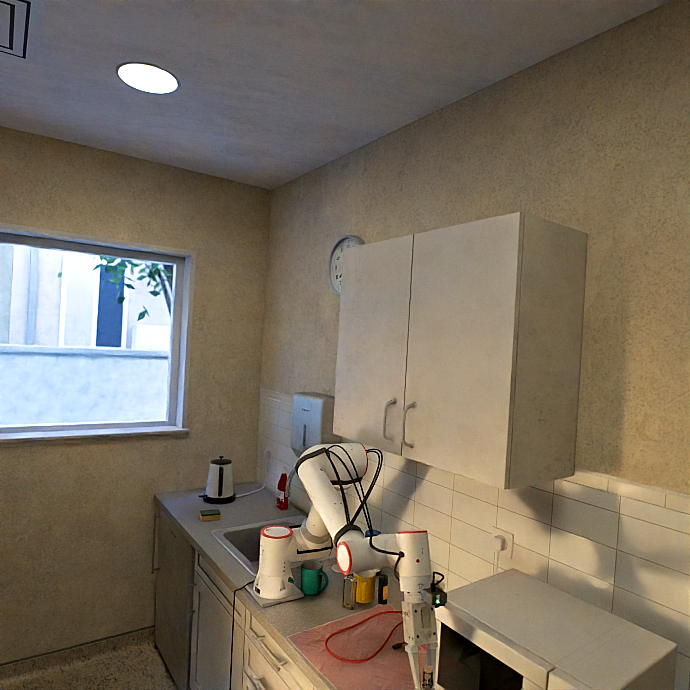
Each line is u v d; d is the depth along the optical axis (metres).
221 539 2.224
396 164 2.188
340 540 1.288
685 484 1.212
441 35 1.504
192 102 2.039
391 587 1.876
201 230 2.955
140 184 2.746
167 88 1.923
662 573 1.236
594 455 1.406
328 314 2.587
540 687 1.018
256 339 3.186
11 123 2.328
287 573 1.761
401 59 1.647
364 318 1.781
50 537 2.547
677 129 1.260
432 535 1.900
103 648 2.707
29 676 2.493
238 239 3.092
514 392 1.275
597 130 1.438
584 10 1.346
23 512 2.474
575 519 1.435
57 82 1.913
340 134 2.286
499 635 1.130
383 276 1.703
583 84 1.479
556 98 1.553
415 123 2.096
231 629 1.938
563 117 1.530
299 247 2.872
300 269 2.850
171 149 2.583
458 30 1.474
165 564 2.681
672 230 1.263
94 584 2.675
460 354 1.404
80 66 1.787
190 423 2.957
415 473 1.992
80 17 1.497
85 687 2.457
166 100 2.031
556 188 1.542
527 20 1.406
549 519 1.503
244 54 1.667
